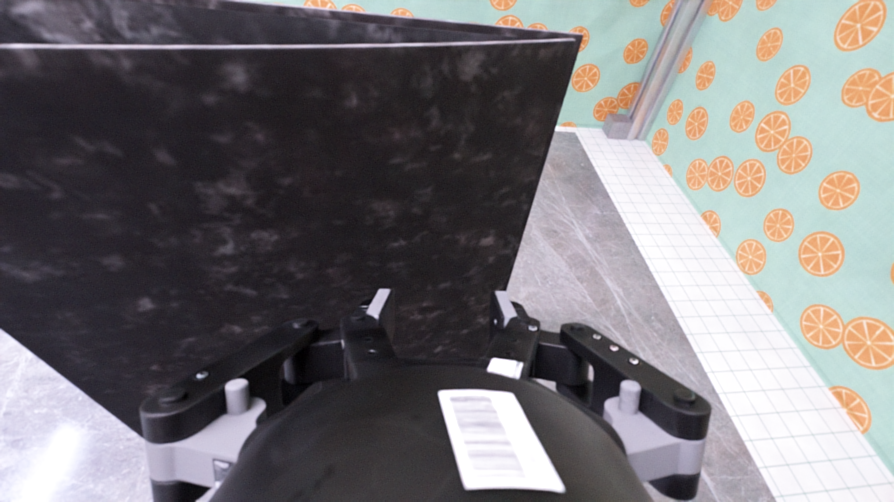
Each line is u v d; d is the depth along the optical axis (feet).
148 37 0.584
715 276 1.841
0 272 0.575
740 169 1.889
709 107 2.079
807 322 1.576
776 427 1.369
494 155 0.731
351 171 0.640
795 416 1.406
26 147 0.471
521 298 1.600
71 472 1.030
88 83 0.444
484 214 0.836
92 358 0.752
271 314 0.822
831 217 1.489
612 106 2.565
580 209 2.040
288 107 0.533
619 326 1.566
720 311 1.698
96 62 0.432
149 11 0.561
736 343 1.593
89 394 0.822
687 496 0.329
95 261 0.607
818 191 1.535
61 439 1.076
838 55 1.465
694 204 2.185
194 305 0.735
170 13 0.566
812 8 1.558
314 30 0.603
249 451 0.186
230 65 0.475
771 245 1.730
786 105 1.663
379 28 0.612
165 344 0.786
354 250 0.770
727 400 1.415
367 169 0.648
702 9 2.075
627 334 1.545
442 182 0.728
